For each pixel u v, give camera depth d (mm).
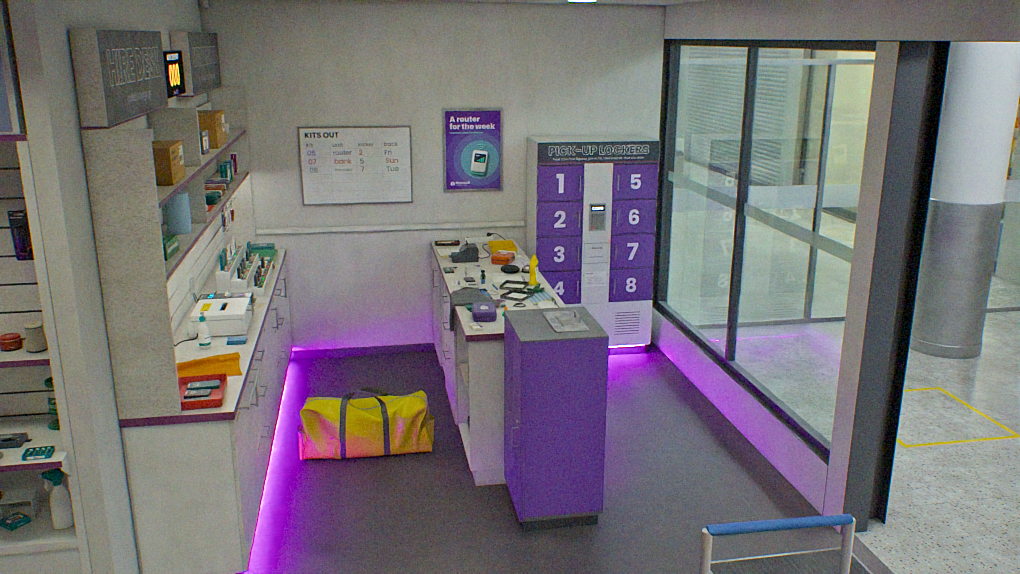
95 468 3341
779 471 5076
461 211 6721
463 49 6394
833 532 4461
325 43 6202
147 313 3520
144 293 3496
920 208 4129
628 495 4808
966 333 6859
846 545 2202
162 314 3532
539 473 4350
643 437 5508
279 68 6189
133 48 3746
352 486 4882
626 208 6547
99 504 3383
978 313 6839
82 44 3219
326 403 5173
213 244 5975
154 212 3419
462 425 5387
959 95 6474
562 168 6369
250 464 4181
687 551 4287
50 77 3000
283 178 6400
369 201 6554
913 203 4132
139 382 3590
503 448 4859
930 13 3566
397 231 6668
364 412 5158
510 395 4517
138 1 4280
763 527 2145
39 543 3380
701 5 5905
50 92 2993
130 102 3656
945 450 5364
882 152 3936
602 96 6686
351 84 6311
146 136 3338
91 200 3363
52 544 3390
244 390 4093
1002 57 6285
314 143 6363
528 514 4402
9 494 3563
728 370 5822
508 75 6507
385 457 5221
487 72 6472
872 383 4229
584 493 4430
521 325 4359
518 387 4262
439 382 6361
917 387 6335
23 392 3553
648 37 6629
